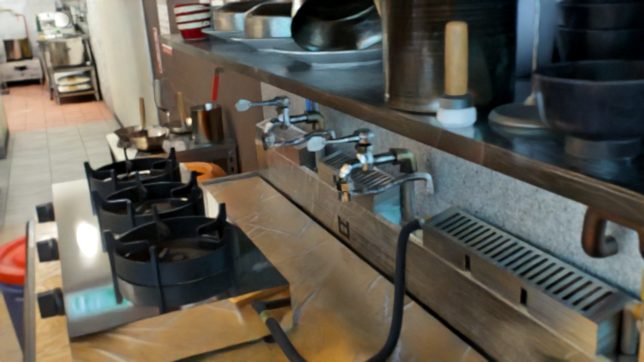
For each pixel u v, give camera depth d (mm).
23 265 2018
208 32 1396
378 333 1036
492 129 523
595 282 791
